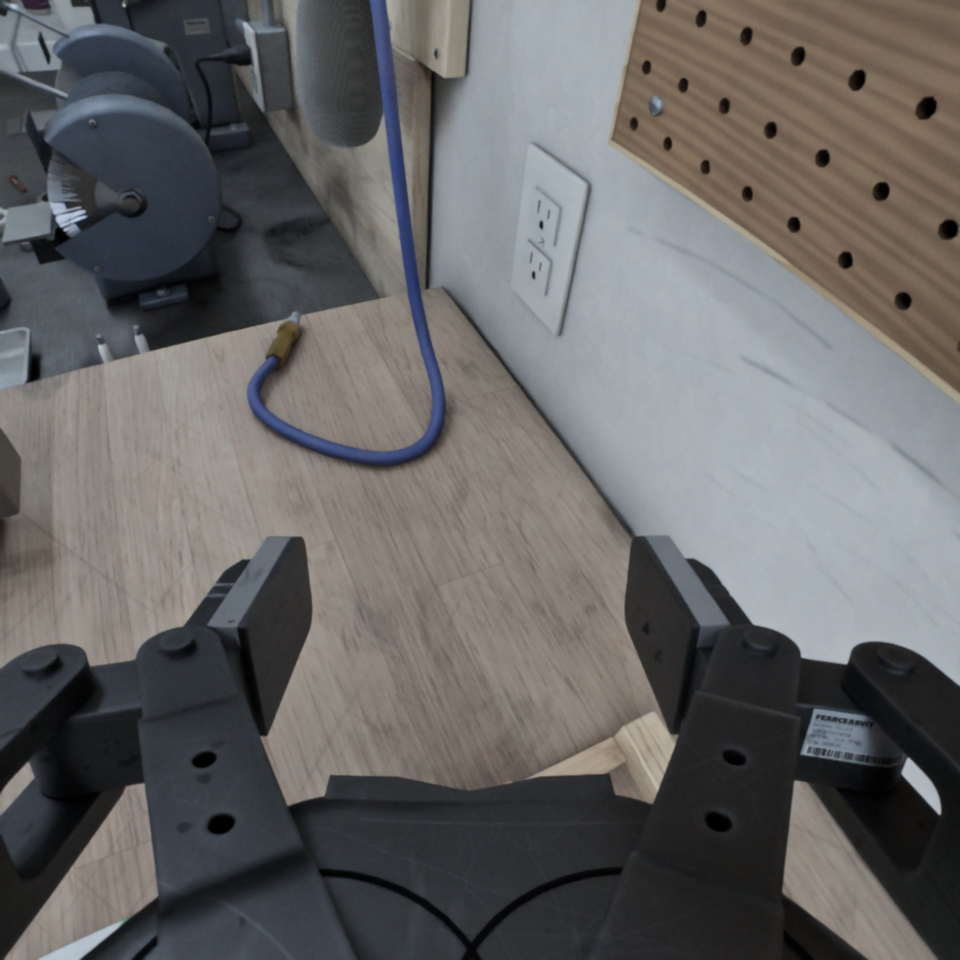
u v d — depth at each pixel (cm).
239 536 39.4
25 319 68.9
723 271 28.1
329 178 81.5
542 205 39.1
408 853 5.5
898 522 23.2
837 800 8.2
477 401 49.3
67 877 25.9
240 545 39.0
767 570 31.2
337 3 38.7
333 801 6.1
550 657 35.6
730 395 30.2
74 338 67.0
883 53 16.4
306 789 29.7
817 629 28.8
